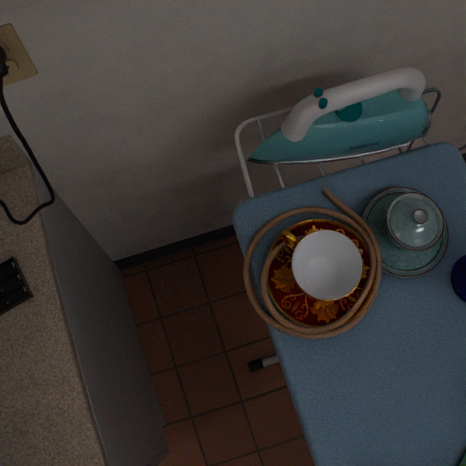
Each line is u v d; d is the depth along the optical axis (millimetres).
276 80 931
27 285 826
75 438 775
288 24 782
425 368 768
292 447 1582
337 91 745
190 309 1689
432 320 786
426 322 785
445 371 766
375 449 738
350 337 779
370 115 808
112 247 1501
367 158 1473
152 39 719
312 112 750
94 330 1028
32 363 803
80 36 664
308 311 780
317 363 770
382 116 809
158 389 1625
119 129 920
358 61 950
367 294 778
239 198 1455
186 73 825
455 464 731
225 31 754
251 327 1676
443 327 783
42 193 937
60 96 772
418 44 950
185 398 1619
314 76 957
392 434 743
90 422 783
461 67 1095
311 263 790
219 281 1712
